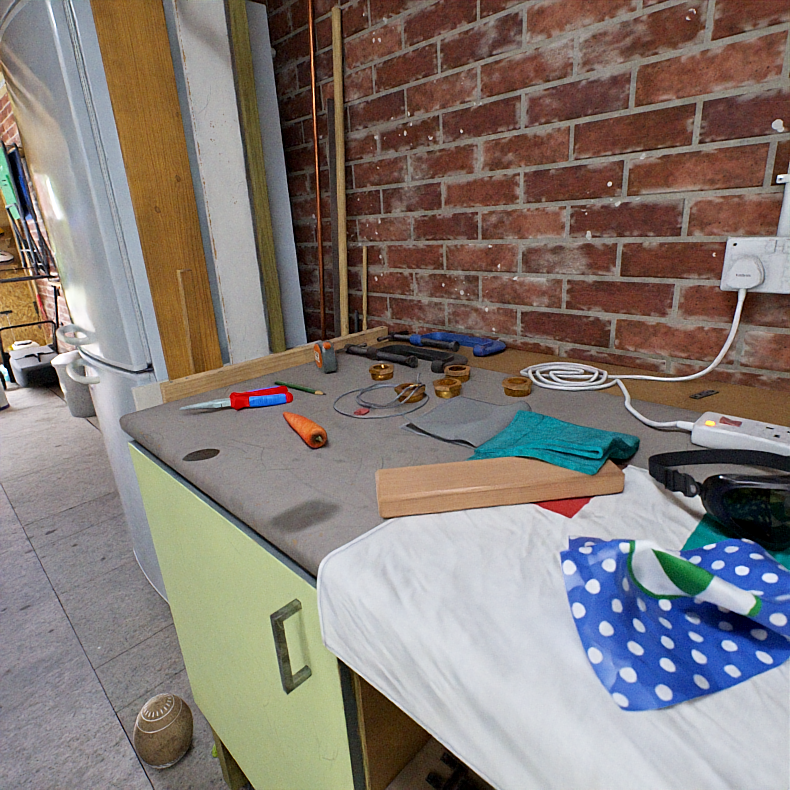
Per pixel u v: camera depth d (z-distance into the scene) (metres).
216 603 0.772
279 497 0.614
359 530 0.539
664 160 0.885
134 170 1.112
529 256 1.120
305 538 0.531
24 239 4.536
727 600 0.360
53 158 1.264
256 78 1.415
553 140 1.011
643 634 0.367
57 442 3.271
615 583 0.379
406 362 1.110
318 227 1.516
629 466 0.634
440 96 1.170
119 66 1.050
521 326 1.183
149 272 1.180
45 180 1.358
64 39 1.099
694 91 0.827
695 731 0.313
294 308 1.648
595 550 0.392
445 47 1.126
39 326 5.162
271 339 1.476
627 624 0.368
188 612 0.918
